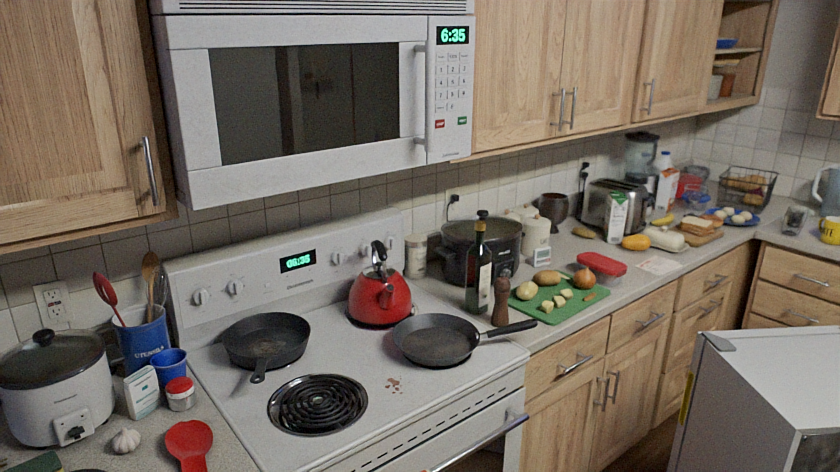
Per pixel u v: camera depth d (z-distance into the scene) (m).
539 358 1.635
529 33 1.646
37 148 0.972
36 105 0.953
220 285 1.520
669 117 2.325
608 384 1.871
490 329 1.630
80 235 1.072
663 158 2.714
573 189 2.567
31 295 1.317
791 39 2.675
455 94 1.435
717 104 2.564
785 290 2.379
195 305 1.491
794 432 1.321
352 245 1.760
